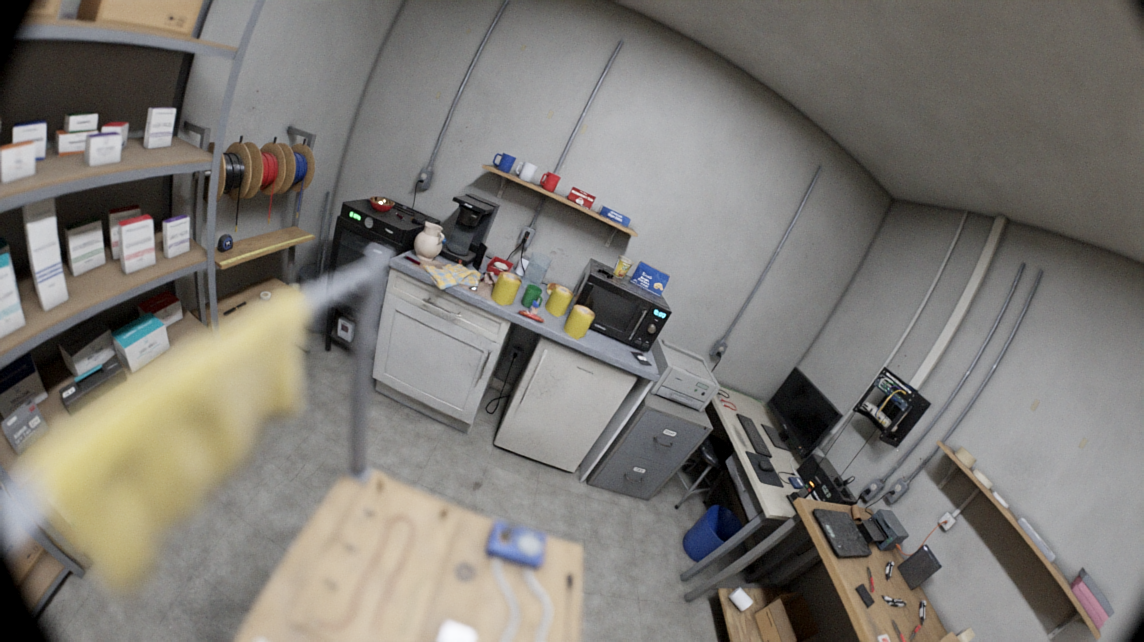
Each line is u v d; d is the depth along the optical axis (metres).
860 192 1.722
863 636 0.483
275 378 0.219
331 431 1.315
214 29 0.454
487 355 1.487
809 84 1.250
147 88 0.325
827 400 1.571
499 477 1.633
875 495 1.166
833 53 0.919
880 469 1.224
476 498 1.448
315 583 0.305
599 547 1.476
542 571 0.542
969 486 0.721
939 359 1.121
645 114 1.633
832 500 1.235
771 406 1.998
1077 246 0.425
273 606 0.234
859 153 1.539
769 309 2.046
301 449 1.132
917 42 0.551
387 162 1.719
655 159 1.726
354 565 0.371
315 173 1.508
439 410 1.749
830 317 2.055
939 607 0.538
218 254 0.824
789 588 1.311
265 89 0.867
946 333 1.100
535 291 1.520
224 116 0.535
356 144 1.664
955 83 0.558
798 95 1.415
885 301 1.609
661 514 1.854
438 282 1.351
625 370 1.605
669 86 1.566
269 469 0.948
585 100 1.610
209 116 0.656
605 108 1.625
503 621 0.415
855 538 0.872
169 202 0.625
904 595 0.629
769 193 1.769
